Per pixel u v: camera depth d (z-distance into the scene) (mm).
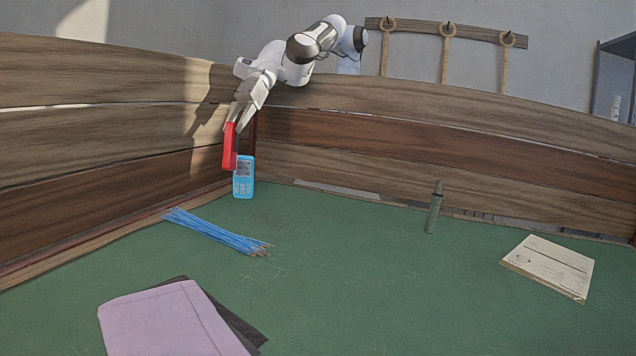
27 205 320
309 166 959
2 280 263
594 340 258
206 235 546
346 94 858
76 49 357
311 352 291
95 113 429
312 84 891
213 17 2025
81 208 428
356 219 717
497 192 747
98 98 428
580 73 1300
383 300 398
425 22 1622
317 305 379
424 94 772
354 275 464
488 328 324
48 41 304
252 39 2128
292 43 698
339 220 702
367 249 561
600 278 416
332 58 1936
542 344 276
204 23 1951
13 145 286
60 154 373
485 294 407
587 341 260
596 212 622
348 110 868
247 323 324
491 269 488
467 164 767
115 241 459
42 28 858
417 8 1634
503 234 663
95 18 1115
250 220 650
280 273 452
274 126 974
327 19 899
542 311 345
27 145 310
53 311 252
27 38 268
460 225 716
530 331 305
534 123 662
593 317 306
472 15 1509
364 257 528
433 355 286
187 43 1847
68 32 995
